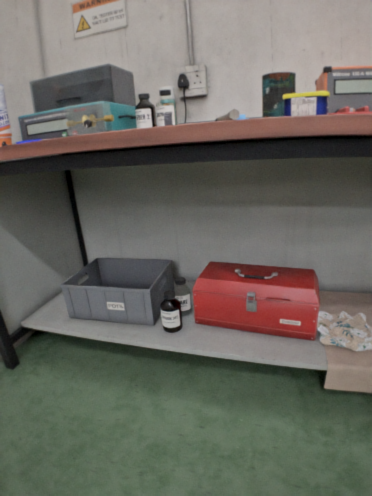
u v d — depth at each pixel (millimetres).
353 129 539
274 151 626
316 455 784
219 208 1380
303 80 1152
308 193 1247
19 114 1317
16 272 1250
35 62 1373
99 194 1533
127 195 1490
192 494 713
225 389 1058
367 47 1040
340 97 867
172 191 1415
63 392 1080
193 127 622
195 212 1420
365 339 955
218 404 997
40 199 1371
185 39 1216
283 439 847
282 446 825
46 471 778
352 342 945
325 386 938
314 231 1295
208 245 1462
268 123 579
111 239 1612
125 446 861
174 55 1252
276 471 754
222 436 877
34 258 1350
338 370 903
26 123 1137
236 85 1230
